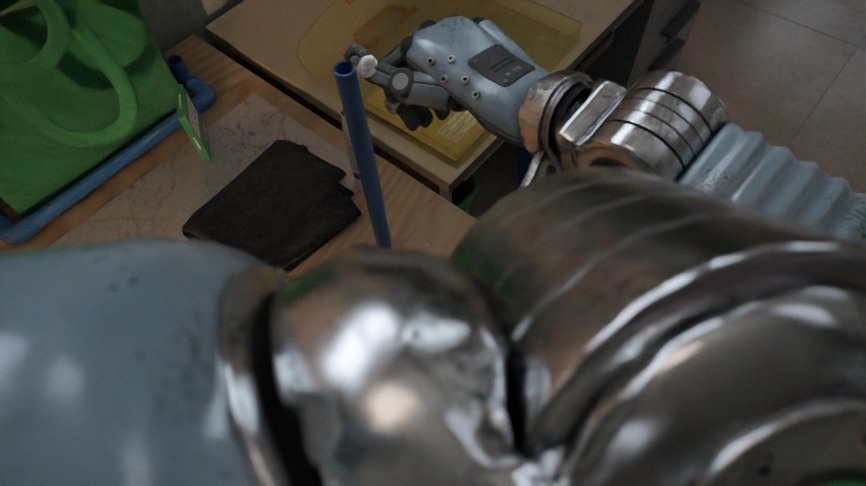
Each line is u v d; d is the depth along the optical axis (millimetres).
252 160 922
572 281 107
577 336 95
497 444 91
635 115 338
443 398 93
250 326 113
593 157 355
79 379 73
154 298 94
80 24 711
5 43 727
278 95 997
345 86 551
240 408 90
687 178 328
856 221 303
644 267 98
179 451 75
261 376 106
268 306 133
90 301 84
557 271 114
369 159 647
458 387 94
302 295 115
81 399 71
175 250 114
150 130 936
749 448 86
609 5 1076
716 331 88
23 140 795
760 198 315
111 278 91
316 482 90
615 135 335
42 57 673
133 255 102
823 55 2037
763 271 92
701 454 88
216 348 99
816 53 2044
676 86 339
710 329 88
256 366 107
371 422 91
